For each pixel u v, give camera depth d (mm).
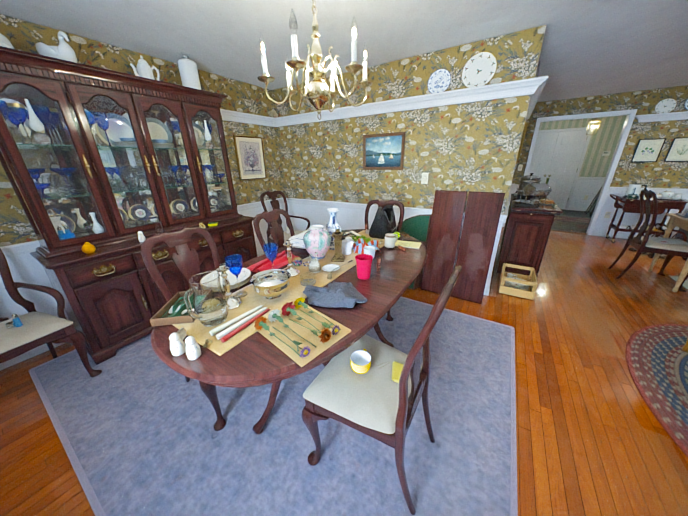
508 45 2019
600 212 4525
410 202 2857
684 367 1735
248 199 3401
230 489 1137
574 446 1283
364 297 1226
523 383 1647
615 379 1661
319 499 1097
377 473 1184
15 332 1481
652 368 1733
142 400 1578
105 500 1109
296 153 3516
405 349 1954
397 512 1051
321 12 1659
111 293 1864
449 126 2416
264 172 3526
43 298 1973
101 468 1227
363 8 1625
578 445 1287
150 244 1359
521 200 3223
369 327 1047
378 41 2081
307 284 1382
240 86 3020
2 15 1603
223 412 1490
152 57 2273
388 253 1845
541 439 1318
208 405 1536
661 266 3318
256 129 3311
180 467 1224
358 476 1174
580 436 1328
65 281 1659
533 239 2878
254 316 1109
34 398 1617
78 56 1902
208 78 2702
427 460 1230
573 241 4366
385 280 1433
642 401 1509
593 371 1727
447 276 2672
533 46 1945
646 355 1846
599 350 1912
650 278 3004
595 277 3058
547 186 2722
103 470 1219
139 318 2050
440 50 2268
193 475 1192
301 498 1102
